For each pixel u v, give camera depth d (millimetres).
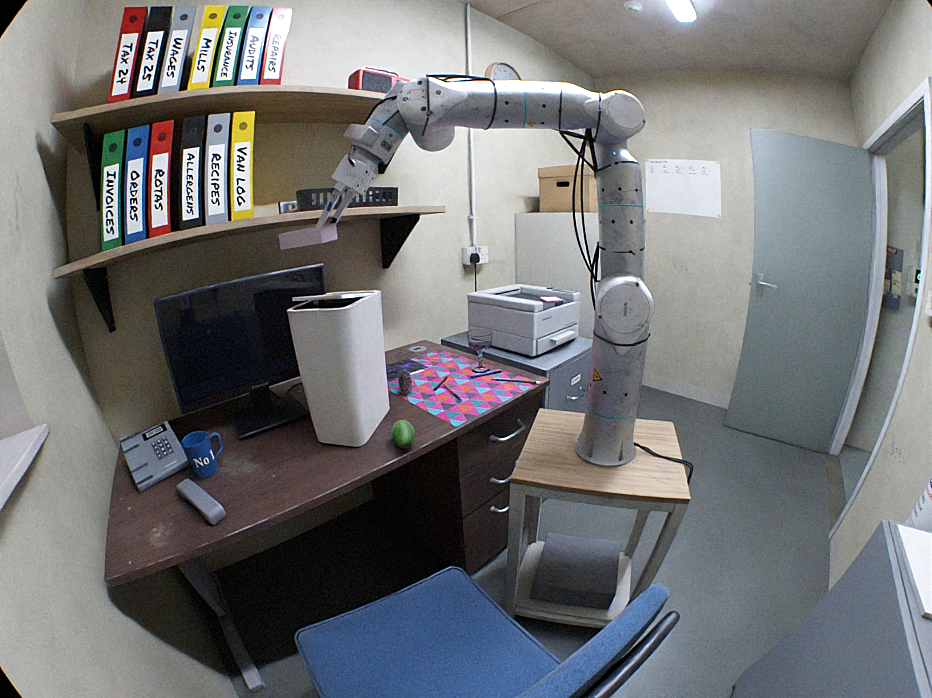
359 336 799
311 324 743
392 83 1047
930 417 414
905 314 1038
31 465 228
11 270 228
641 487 684
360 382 817
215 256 943
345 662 497
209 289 772
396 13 1074
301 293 980
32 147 232
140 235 560
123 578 325
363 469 761
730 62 1373
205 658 553
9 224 207
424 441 875
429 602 683
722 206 1963
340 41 976
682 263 2315
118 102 368
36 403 292
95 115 336
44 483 251
